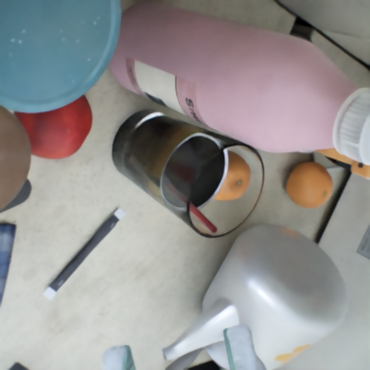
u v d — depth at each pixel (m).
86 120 0.454
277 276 0.602
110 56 0.360
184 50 0.423
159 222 0.624
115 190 0.568
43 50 0.332
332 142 0.363
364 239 0.772
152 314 0.675
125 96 0.532
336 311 0.612
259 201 0.723
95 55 0.355
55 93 0.348
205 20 0.435
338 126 0.350
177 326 0.714
